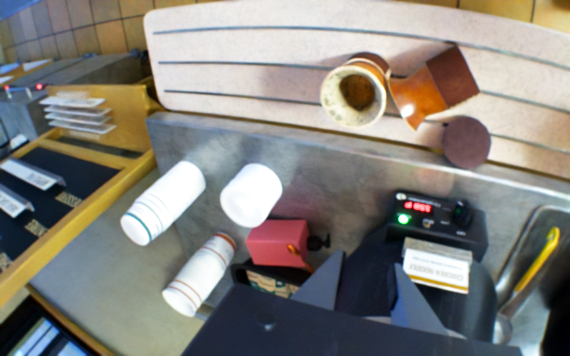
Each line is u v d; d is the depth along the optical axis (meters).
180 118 0.756
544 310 0.571
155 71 0.753
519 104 0.450
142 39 1.746
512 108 0.460
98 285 1.063
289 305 0.087
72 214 0.708
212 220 0.886
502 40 0.410
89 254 1.194
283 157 0.659
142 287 1.059
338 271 0.144
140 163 0.885
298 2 0.525
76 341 0.940
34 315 1.080
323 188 0.660
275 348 0.071
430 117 0.542
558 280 0.517
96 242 1.252
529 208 0.478
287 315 0.083
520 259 0.538
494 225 0.530
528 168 0.541
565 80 0.387
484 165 0.520
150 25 0.679
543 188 0.452
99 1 1.704
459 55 0.401
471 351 0.074
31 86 1.400
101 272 1.115
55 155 1.024
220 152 0.727
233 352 0.067
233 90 0.692
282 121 0.685
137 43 1.778
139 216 0.648
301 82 0.615
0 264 0.589
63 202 0.781
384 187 0.596
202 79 0.709
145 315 0.964
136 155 1.853
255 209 0.651
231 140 0.693
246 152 0.694
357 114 0.489
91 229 1.321
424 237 0.484
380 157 0.566
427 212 0.507
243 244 0.888
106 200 0.782
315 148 0.615
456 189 0.530
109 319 0.945
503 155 0.511
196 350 0.066
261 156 0.683
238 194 0.647
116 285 1.065
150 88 1.944
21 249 0.632
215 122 0.719
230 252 0.871
